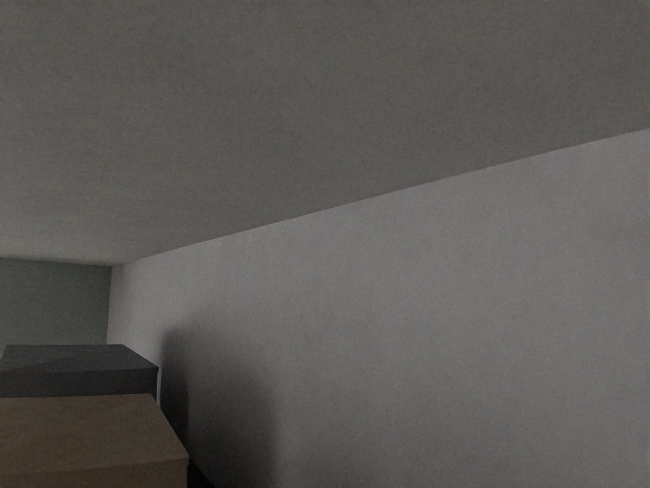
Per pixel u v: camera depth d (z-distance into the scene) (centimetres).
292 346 70.7
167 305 143.4
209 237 106.5
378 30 20.8
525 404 36.1
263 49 23.0
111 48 22.7
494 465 37.8
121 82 26.8
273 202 62.4
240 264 92.8
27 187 56.8
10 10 18.4
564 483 32.0
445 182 46.4
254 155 41.3
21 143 38.4
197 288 116.9
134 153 41.6
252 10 19.6
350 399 56.6
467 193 43.8
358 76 25.6
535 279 36.6
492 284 40.3
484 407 39.6
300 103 29.6
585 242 33.1
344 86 26.9
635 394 28.5
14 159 43.5
